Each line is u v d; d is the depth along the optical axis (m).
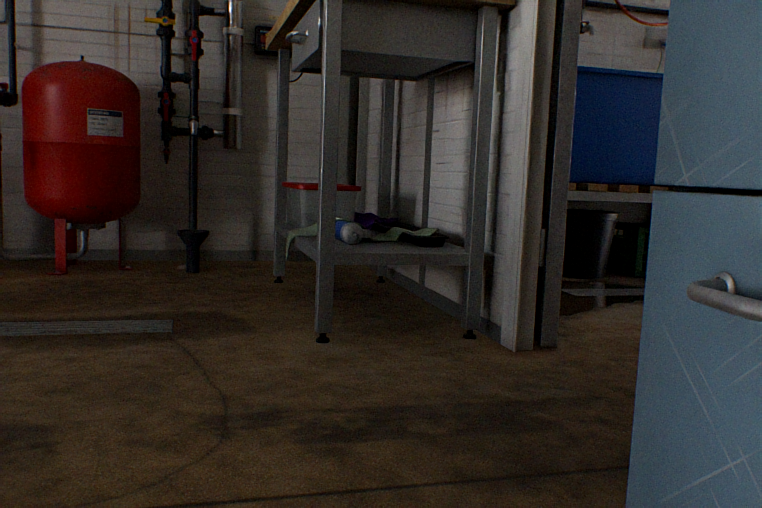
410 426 1.163
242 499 0.885
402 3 1.692
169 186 2.955
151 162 2.923
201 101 2.946
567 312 2.208
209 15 2.846
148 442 1.052
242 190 3.038
